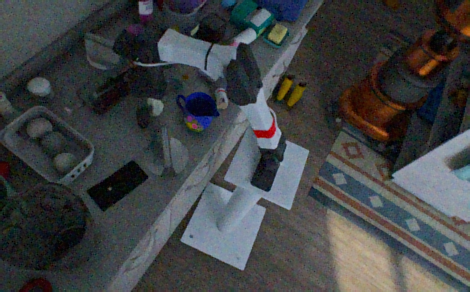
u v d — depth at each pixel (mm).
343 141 2306
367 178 2201
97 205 905
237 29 1335
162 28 760
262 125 868
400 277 1927
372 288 1865
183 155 1026
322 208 2039
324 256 1898
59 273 812
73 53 1127
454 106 2104
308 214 2002
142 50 760
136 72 906
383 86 1917
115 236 879
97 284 818
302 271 1834
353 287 1847
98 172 951
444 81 2619
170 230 1544
